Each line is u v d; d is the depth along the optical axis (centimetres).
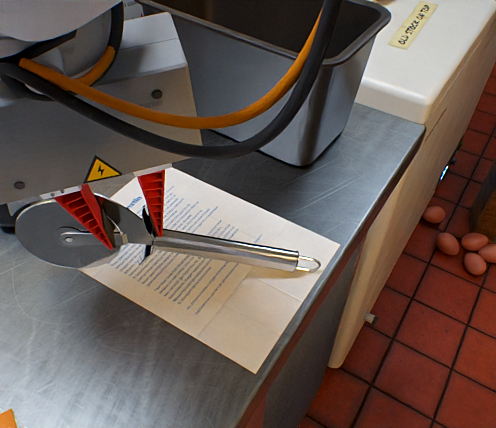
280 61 51.9
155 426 39.2
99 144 32.4
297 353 73.0
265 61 53.0
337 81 53.7
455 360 140.8
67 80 23.9
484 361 140.8
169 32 31.1
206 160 61.6
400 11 95.2
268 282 49.0
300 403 100.0
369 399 131.8
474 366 139.7
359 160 62.7
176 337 44.5
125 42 30.7
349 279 90.8
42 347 43.5
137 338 44.4
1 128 29.5
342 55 50.0
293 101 20.8
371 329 146.3
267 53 52.2
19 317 45.4
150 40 30.7
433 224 176.8
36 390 40.9
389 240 108.9
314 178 60.0
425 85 77.4
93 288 47.9
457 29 90.7
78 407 40.0
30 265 49.5
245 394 41.2
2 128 29.5
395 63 81.7
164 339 44.4
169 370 42.4
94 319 45.5
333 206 56.8
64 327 44.9
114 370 42.2
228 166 60.9
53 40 24.4
